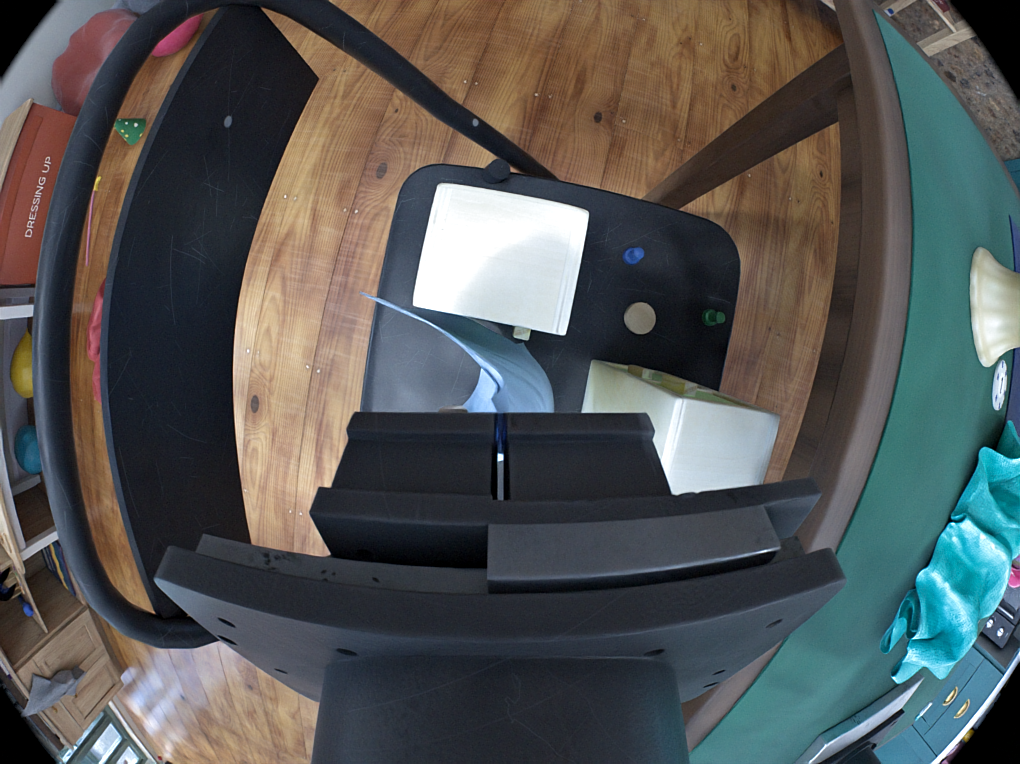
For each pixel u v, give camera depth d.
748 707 0.160
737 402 0.249
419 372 0.417
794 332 0.861
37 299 0.076
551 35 0.752
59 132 0.512
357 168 0.807
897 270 0.125
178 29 0.585
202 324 0.206
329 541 0.055
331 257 0.837
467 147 0.803
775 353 0.869
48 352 0.084
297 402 0.885
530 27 0.748
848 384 0.146
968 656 0.456
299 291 0.847
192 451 0.204
